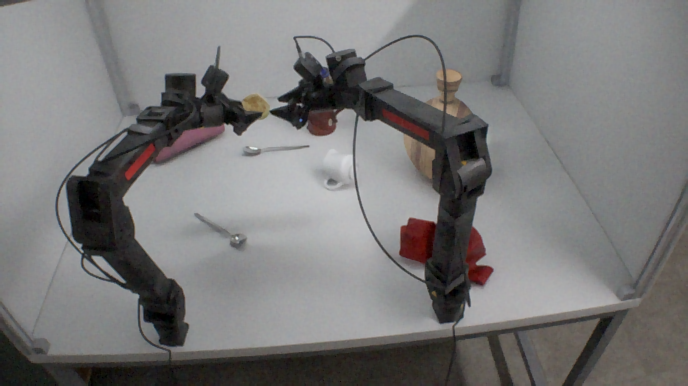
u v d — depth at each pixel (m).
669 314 1.974
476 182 0.797
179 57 1.621
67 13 1.306
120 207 0.733
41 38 1.161
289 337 1.011
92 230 0.728
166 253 1.203
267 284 1.120
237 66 1.665
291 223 1.267
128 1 1.476
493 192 1.323
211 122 1.011
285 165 1.450
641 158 1.009
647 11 0.920
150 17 1.520
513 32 1.631
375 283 1.110
